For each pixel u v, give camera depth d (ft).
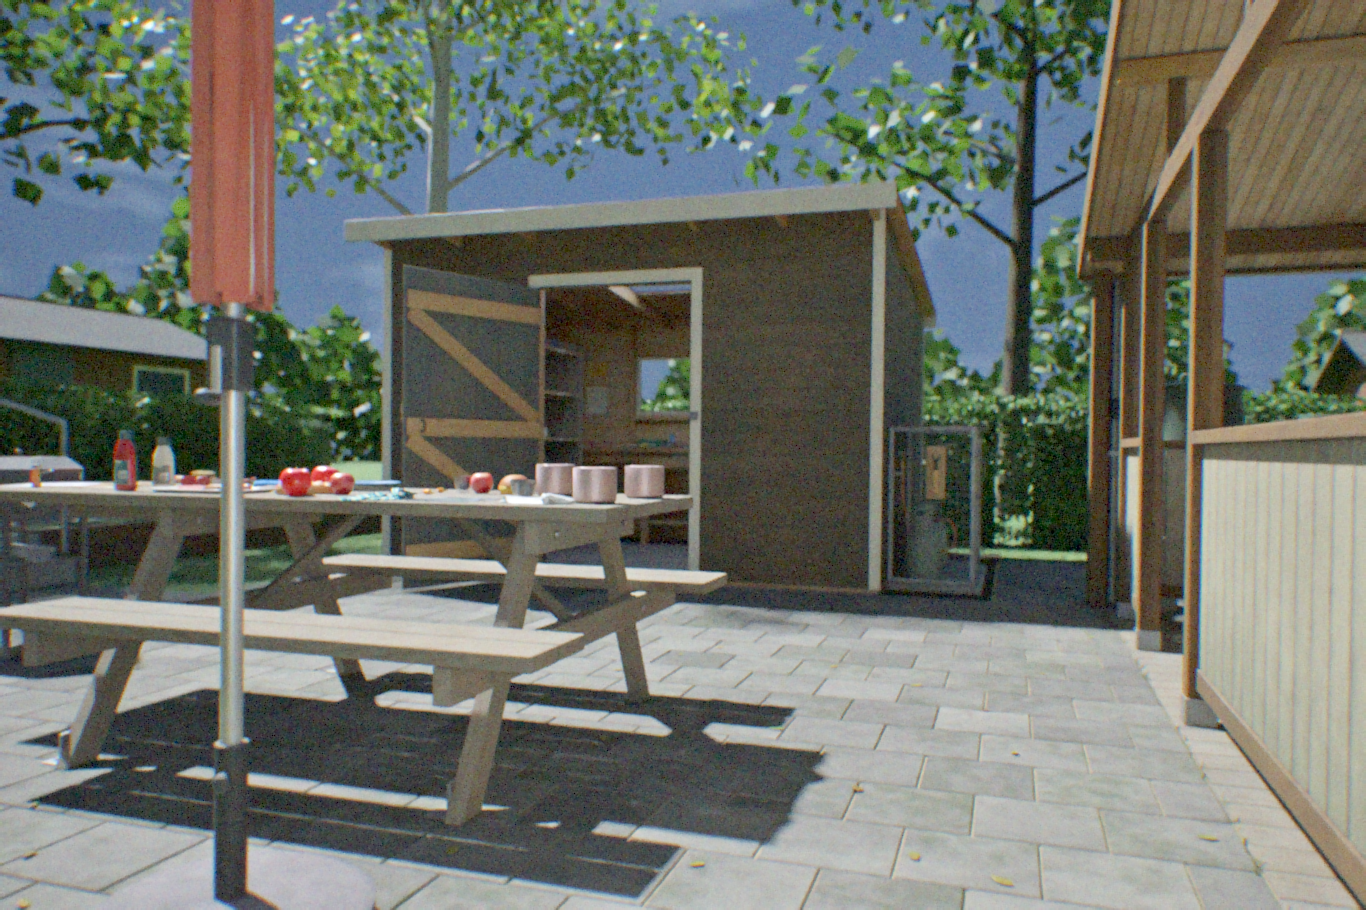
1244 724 8.683
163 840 7.489
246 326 5.860
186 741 9.982
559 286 22.765
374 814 8.053
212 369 5.674
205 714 10.961
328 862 6.539
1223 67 9.709
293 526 11.857
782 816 8.096
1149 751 9.970
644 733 10.408
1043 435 30.892
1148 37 12.999
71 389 29.103
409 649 7.434
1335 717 6.346
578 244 22.607
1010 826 7.926
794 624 16.998
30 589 20.159
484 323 21.630
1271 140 14.850
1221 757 9.805
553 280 22.757
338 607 12.665
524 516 8.655
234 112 5.722
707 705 11.560
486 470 21.746
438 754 9.664
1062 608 19.050
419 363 20.389
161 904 5.872
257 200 5.802
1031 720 11.113
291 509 9.413
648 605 11.340
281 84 27.149
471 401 21.404
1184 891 6.794
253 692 11.947
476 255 23.419
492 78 30.719
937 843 7.565
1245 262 18.446
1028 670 13.598
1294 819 8.173
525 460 22.583
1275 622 7.796
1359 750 5.909
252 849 7.343
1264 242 17.192
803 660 14.135
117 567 23.614
